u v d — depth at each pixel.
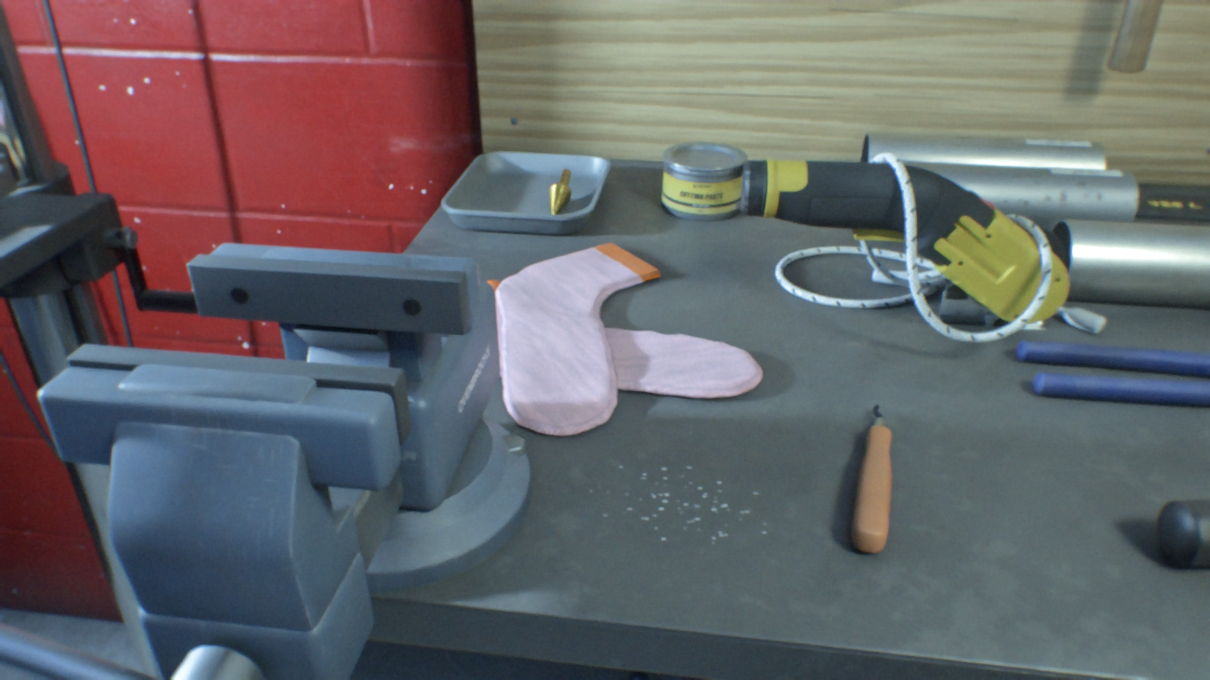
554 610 0.442
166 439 0.313
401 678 0.558
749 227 0.859
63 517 1.489
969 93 0.939
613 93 0.991
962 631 0.431
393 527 0.454
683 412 0.590
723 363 0.628
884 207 0.613
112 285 1.242
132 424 0.314
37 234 0.701
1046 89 0.926
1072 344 0.636
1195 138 0.929
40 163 0.819
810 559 0.473
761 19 0.932
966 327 0.689
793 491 0.521
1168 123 0.926
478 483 0.480
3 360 1.158
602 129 1.013
